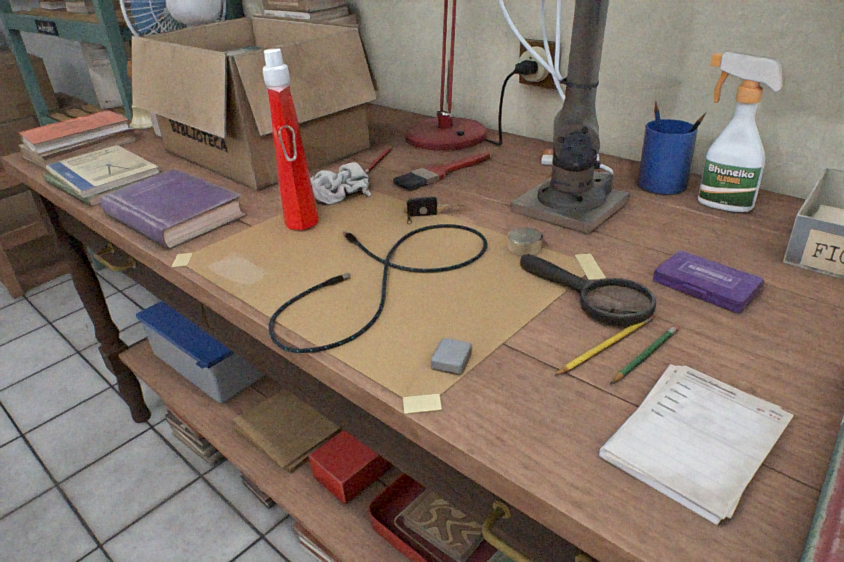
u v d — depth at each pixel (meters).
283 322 0.739
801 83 0.896
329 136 1.174
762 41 0.908
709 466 0.505
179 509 1.503
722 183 0.915
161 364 1.585
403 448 0.720
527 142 1.247
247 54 0.988
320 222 0.972
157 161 1.272
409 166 1.164
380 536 1.115
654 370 0.630
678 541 0.460
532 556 0.635
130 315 2.272
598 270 0.803
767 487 0.497
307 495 1.203
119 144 1.380
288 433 1.326
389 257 0.843
